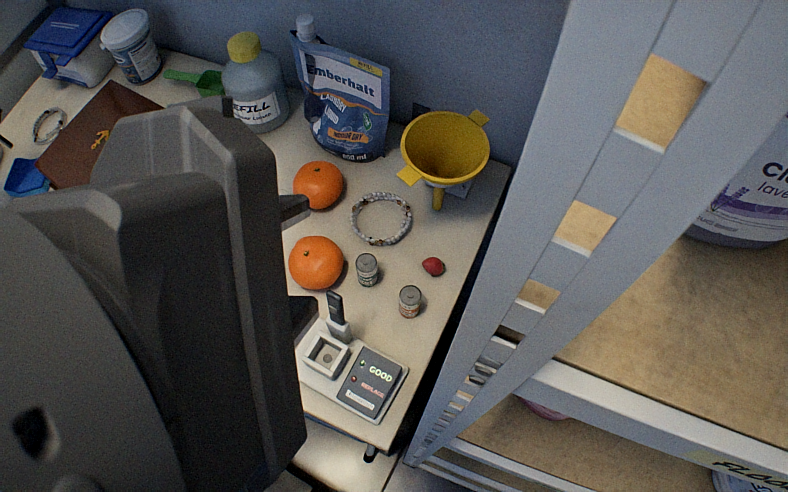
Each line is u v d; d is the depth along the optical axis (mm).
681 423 202
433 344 624
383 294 651
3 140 611
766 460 191
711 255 237
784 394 203
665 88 289
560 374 213
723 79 59
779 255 238
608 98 73
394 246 681
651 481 519
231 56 644
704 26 54
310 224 692
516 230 118
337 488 1293
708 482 513
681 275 232
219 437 113
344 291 652
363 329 630
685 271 233
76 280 66
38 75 884
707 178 76
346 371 591
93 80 797
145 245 91
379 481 1305
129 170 125
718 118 65
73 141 629
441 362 1458
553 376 212
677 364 212
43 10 810
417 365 612
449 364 240
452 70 648
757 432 196
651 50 62
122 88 672
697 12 53
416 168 561
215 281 115
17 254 60
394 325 634
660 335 218
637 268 107
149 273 92
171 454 69
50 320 58
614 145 81
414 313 624
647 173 83
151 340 86
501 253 130
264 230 134
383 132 690
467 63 626
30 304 56
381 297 649
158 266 95
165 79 815
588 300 130
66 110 790
